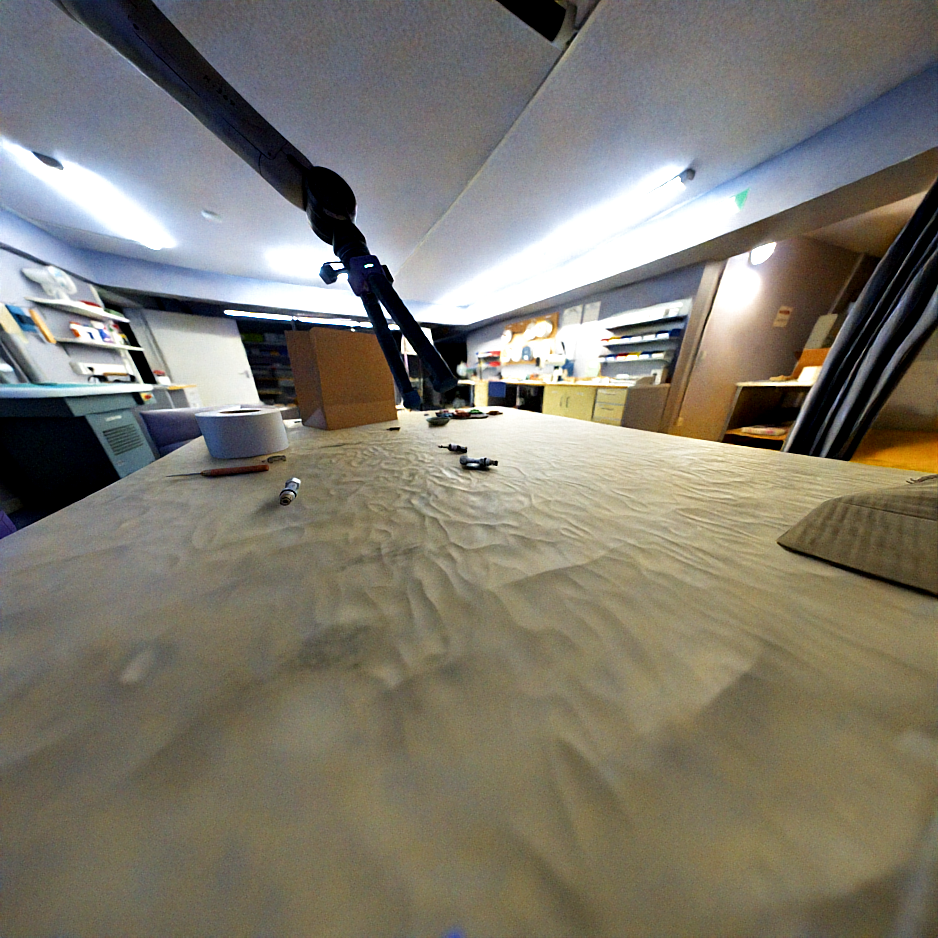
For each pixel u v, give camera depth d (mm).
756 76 1434
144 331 4350
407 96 1411
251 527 364
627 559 295
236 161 1847
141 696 183
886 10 1304
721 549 314
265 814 136
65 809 145
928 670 203
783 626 225
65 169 2065
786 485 488
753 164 1947
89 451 2209
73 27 1319
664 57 1314
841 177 1710
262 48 1279
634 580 266
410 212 2275
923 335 1716
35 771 158
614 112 1512
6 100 1678
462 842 126
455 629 216
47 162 2005
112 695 185
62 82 1532
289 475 545
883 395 1903
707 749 155
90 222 2746
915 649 216
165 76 462
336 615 231
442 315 5143
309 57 1291
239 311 5954
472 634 212
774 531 351
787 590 260
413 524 366
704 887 121
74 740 167
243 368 5031
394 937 111
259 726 164
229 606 244
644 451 696
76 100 1606
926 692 191
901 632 228
